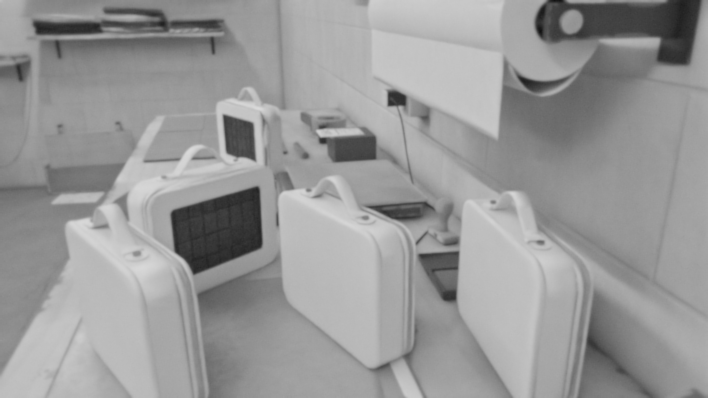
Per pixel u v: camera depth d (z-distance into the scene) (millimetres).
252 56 4274
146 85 4180
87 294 639
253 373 643
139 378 558
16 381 633
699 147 521
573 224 727
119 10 3731
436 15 662
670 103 551
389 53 894
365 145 1440
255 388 618
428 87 730
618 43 617
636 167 604
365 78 1763
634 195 611
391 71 890
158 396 539
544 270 525
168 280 524
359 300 627
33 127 4109
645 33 521
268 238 896
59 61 4005
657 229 581
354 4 1830
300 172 1243
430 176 1246
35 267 2951
